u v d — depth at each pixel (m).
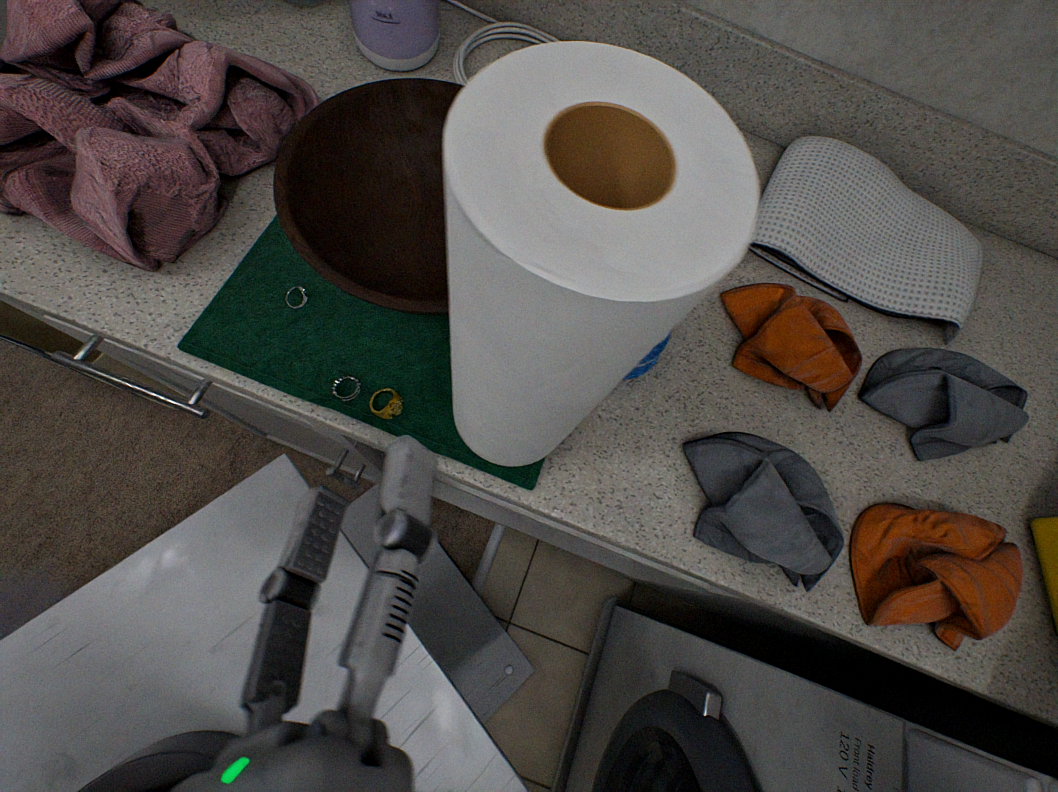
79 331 0.536
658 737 0.730
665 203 0.134
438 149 0.444
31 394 1.168
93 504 1.111
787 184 0.510
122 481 1.136
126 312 0.378
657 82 0.151
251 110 0.400
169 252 0.389
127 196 0.333
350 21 0.526
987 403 0.421
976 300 0.539
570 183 0.175
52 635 0.441
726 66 0.518
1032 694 0.395
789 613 0.390
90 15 0.396
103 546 1.086
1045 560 0.426
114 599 0.457
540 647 1.163
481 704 1.091
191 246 0.405
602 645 1.185
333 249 0.374
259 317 0.390
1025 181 0.520
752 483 0.361
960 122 0.496
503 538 1.236
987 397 0.424
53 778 0.409
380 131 0.422
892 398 0.452
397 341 0.403
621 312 0.129
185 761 0.391
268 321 0.390
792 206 0.496
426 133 0.437
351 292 0.334
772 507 0.354
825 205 0.501
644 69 0.152
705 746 0.597
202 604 0.466
